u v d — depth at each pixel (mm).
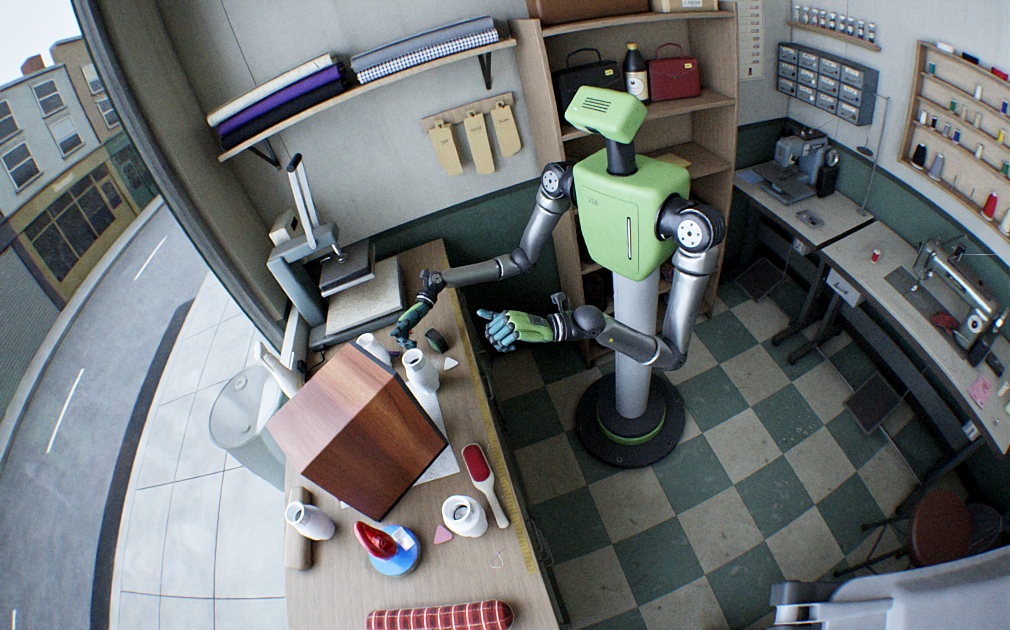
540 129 1364
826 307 1908
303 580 747
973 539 575
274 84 974
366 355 808
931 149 882
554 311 2195
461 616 608
